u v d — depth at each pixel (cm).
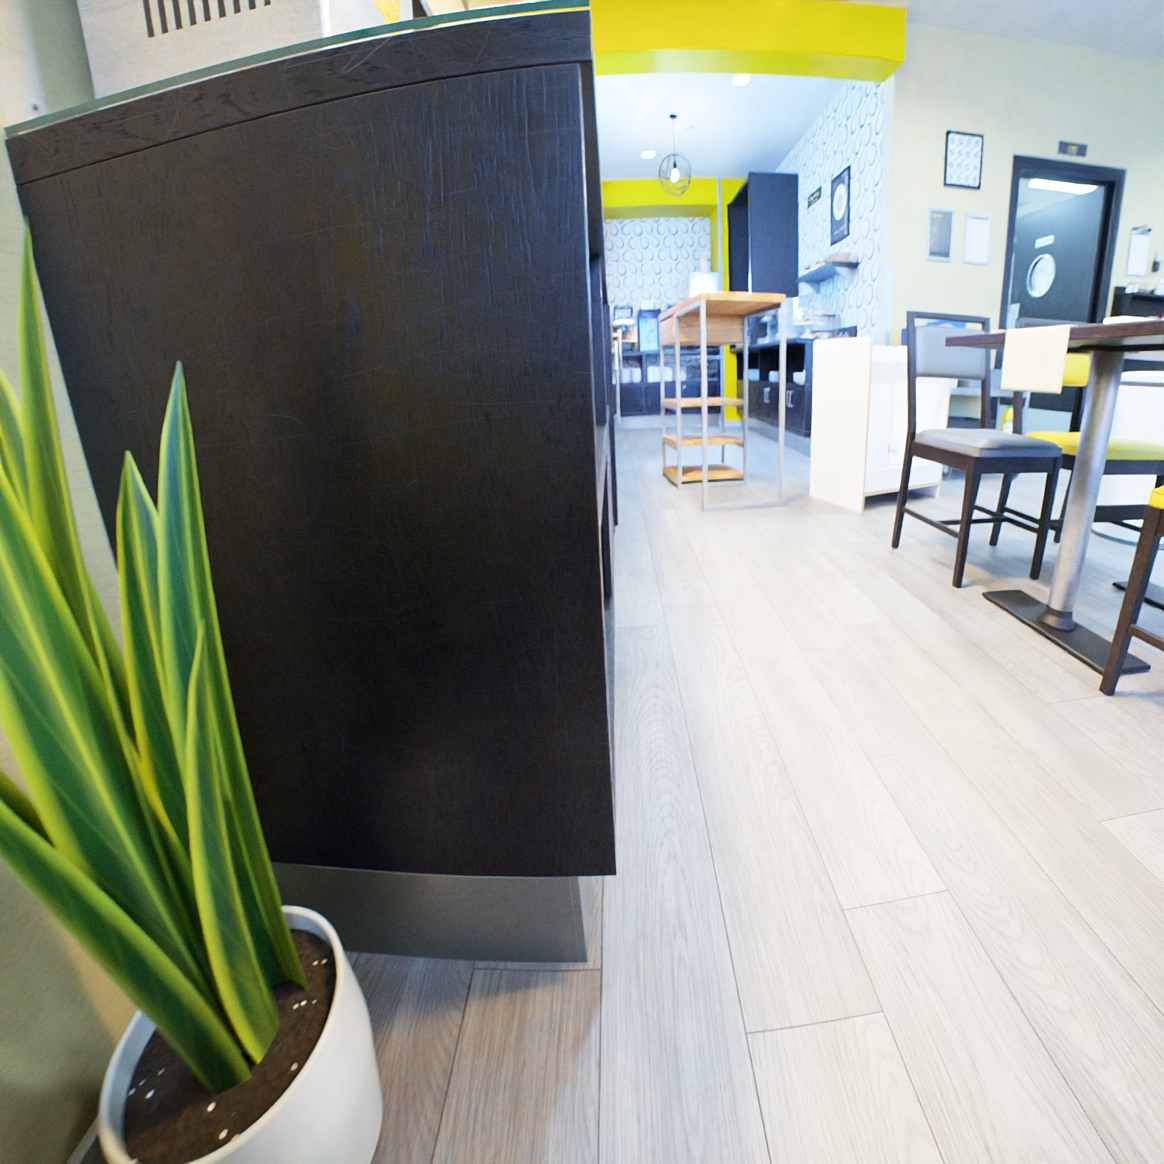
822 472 285.7
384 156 35.8
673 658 136.5
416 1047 52.6
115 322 38.5
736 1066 50.1
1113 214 317.9
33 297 22.0
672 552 214.1
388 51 33.4
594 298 102.3
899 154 312.0
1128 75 288.4
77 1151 35.5
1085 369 176.9
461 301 39.6
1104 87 291.7
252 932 39.0
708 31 278.8
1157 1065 42.5
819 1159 41.5
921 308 344.4
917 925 62.2
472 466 43.7
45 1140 33.5
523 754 52.5
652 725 111.0
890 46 278.9
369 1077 41.7
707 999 57.4
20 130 33.2
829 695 115.2
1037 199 502.7
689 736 106.6
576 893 58.8
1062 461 160.3
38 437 23.7
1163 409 176.2
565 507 45.0
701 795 90.7
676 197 589.1
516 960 62.9
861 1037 51.0
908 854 73.0
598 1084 49.5
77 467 41.7
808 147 452.0
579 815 55.0
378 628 48.2
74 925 23.6
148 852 28.9
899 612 151.1
